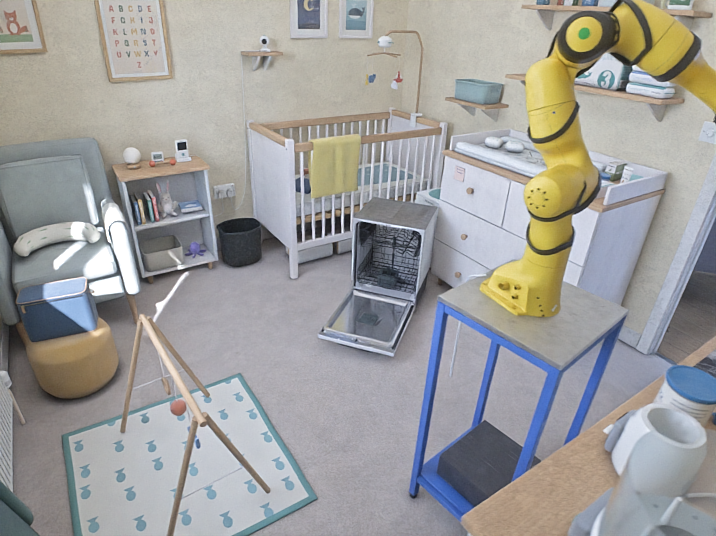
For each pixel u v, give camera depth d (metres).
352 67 3.399
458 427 2.026
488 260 2.597
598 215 1.975
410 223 2.561
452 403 2.153
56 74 2.452
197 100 2.916
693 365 1.110
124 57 2.581
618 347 2.559
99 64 2.542
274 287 3.004
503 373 2.346
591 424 2.057
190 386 2.191
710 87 0.987
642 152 2.279
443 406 2.134
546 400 1.100
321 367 2.344
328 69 3.304
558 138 1.032
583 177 1.060
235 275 3.123
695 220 2.134
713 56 1.919
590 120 2.468
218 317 2.692
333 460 1.855
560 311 1.234
